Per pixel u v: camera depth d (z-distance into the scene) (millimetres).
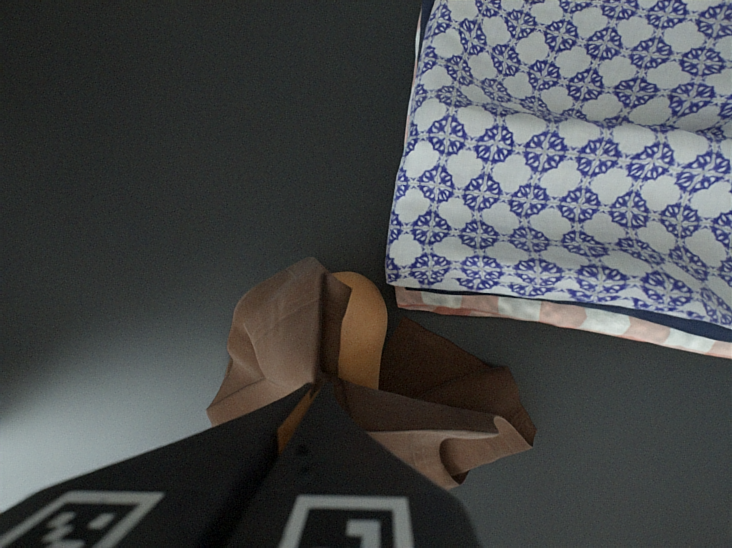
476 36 173
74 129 260
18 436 226
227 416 186
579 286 134
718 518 165
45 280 242
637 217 152
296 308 140
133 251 236
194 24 260
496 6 176
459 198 160
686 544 166
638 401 178
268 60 245
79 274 239
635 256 137
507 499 180
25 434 225
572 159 148
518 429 182
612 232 149
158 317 225
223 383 202
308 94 236
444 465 177
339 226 217
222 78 248
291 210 224
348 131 227
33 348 235
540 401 185
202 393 213
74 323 233
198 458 58
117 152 251
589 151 145
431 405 146
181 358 218
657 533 168
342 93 232
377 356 164
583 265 134
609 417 179
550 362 187
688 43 165
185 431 210
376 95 228
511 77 177
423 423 121
